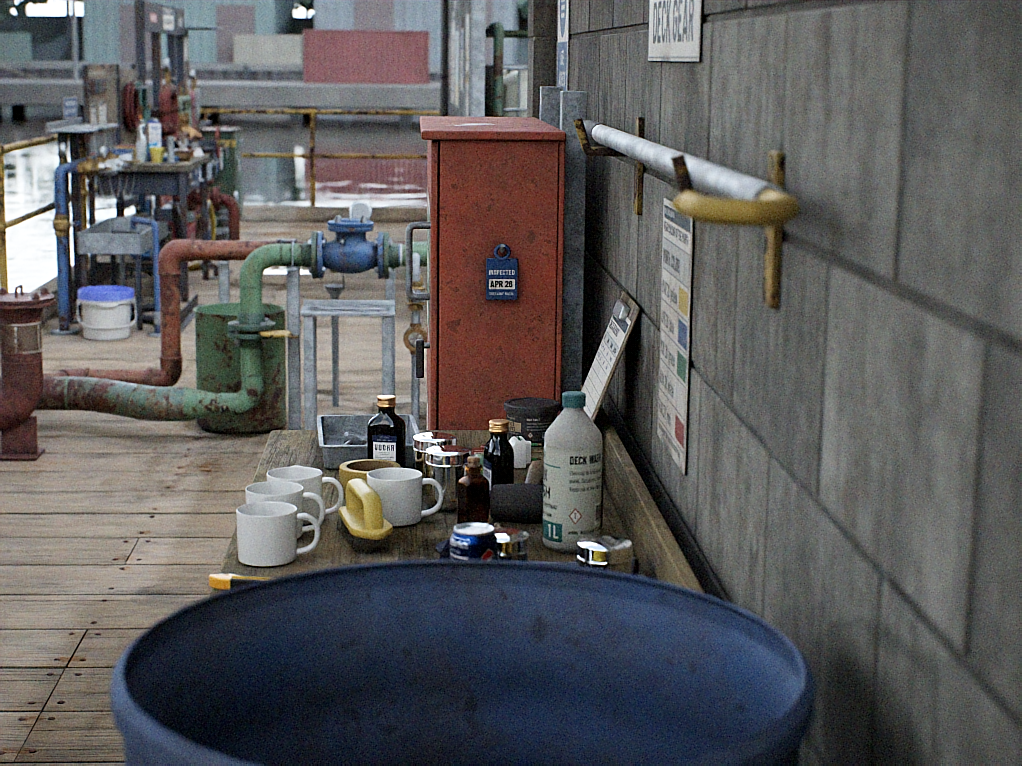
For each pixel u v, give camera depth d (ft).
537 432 10.586
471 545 7.150
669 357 8.392
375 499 8.296
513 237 11.105
